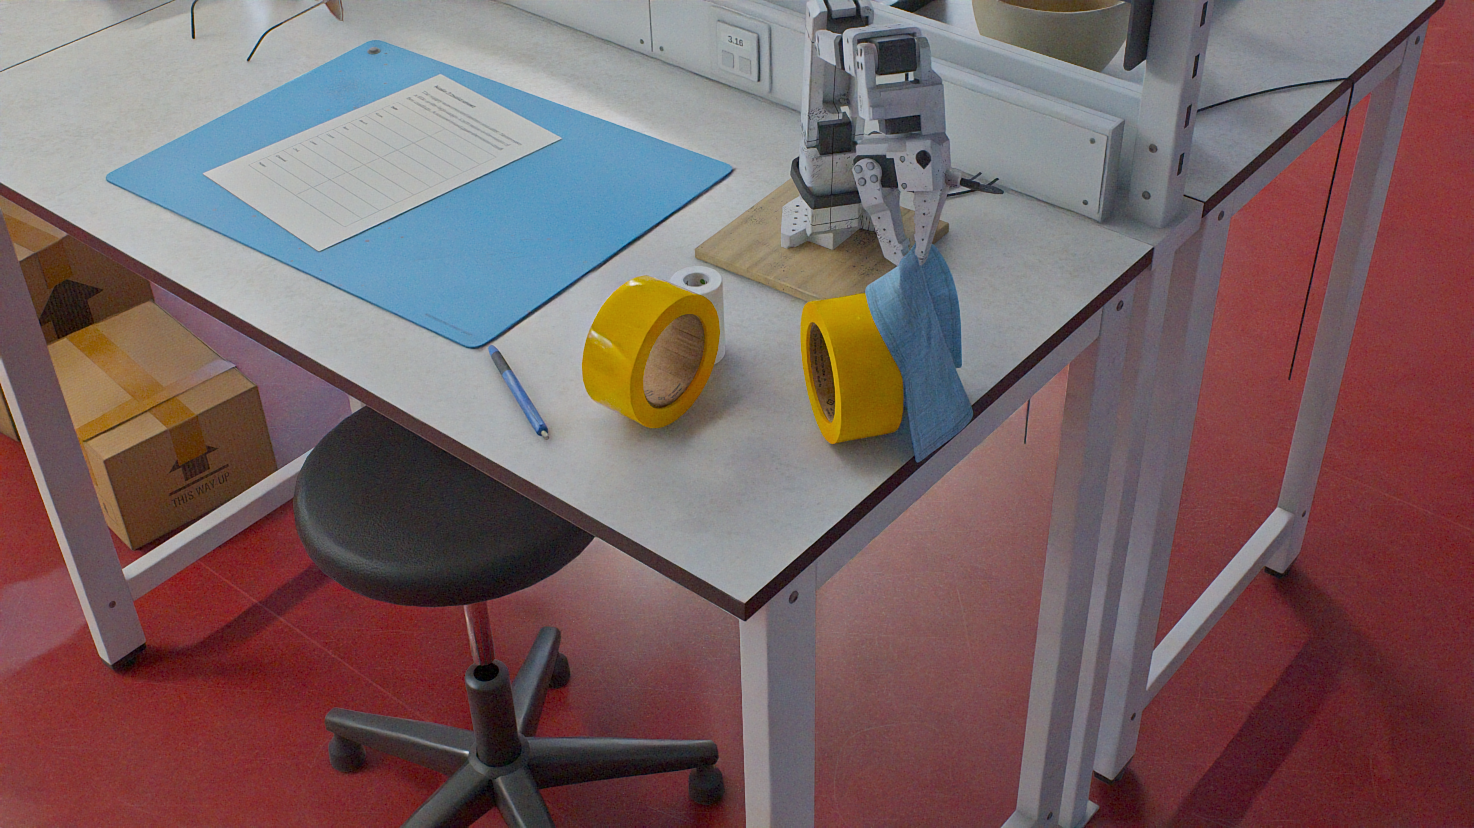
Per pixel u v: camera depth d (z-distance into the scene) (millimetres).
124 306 2935
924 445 1355
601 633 2468
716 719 2335
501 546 1735
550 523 1762
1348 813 2187
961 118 1670
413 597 1720
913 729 2313
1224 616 2468
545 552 1742
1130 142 1642
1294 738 2286
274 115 1827
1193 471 2722
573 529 1765
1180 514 2642
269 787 2259
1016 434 2805
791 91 1801
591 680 2396
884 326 1306
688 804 2221
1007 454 2766
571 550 1767
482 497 1797
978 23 1797
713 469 1353
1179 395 1825
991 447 2780
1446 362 2934
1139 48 1522
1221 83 1843
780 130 1783
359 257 1603
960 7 2005
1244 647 2419
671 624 2479
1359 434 2786
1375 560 2552
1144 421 1788
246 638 2476
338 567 1738
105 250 1649
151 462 2578
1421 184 3396
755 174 1713
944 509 2664
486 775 2093
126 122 1828
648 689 2381
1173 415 1839
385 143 1771
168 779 2273
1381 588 2506
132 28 2010
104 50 1966
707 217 1651
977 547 2594
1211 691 2355
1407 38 1979
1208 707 2332
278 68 1920
